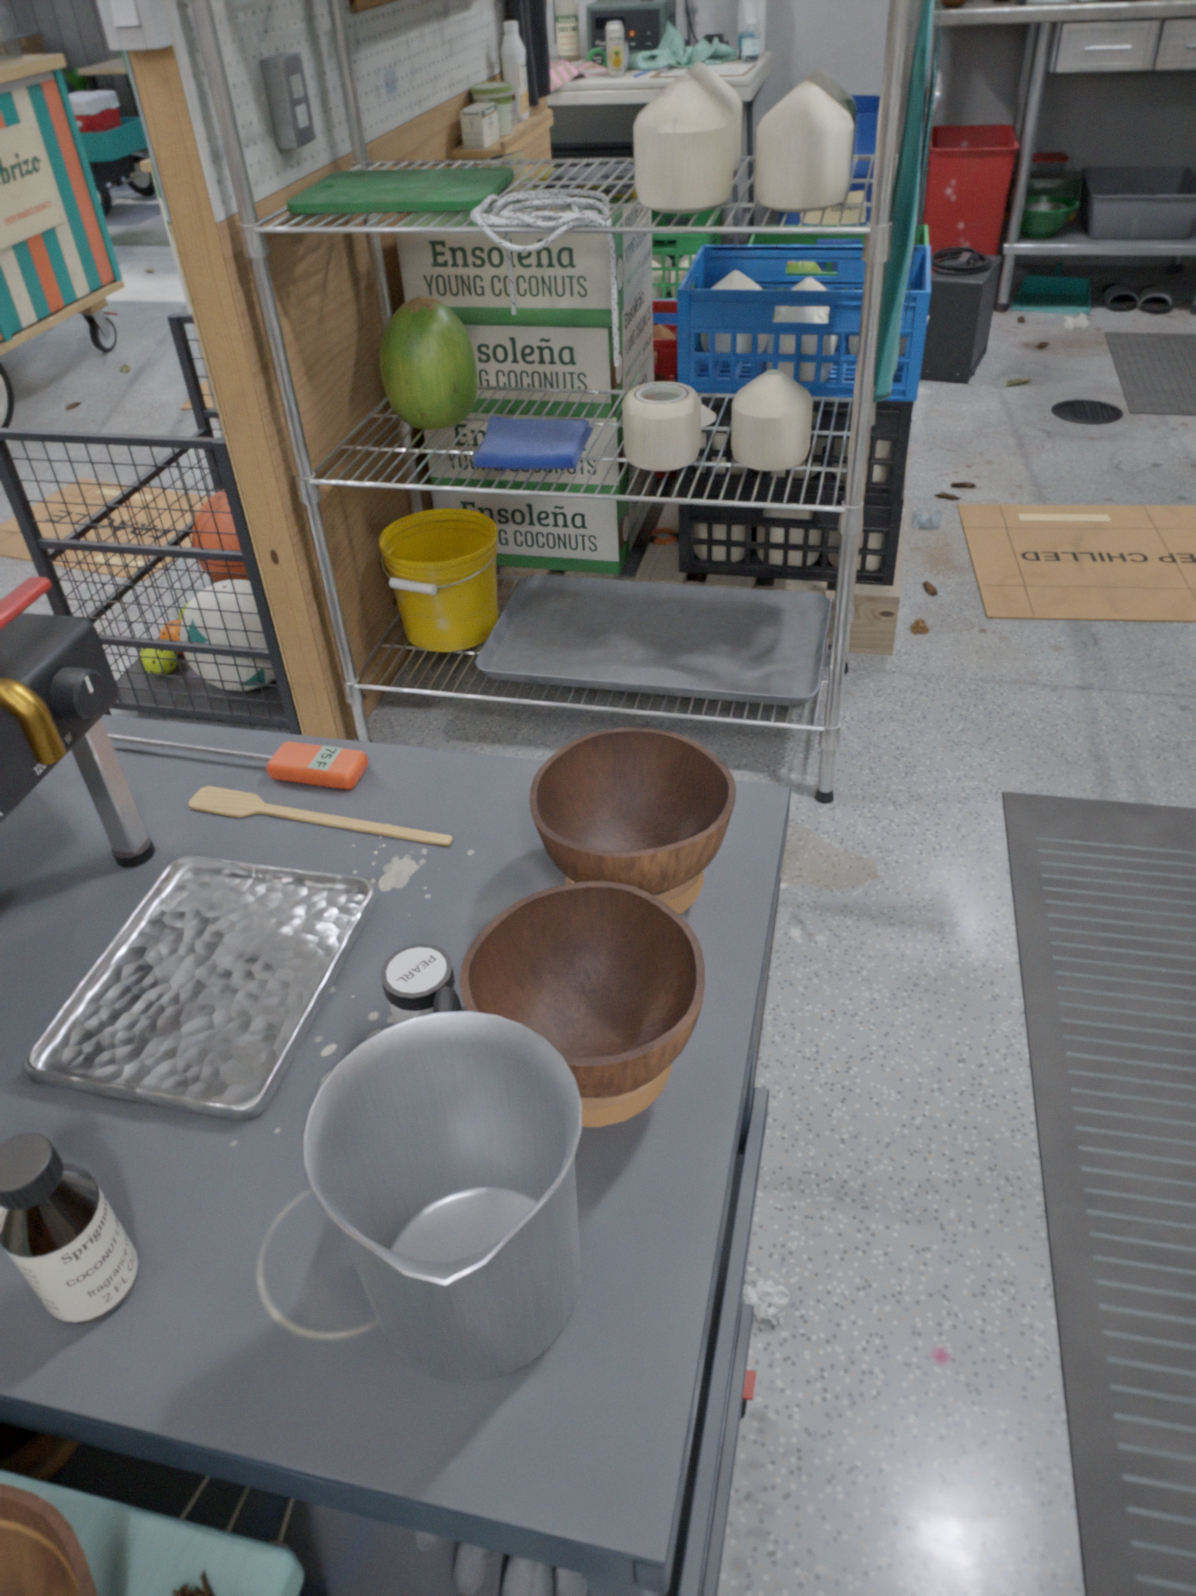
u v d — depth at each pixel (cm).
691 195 151.8
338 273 197.9
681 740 65.4
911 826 196.5
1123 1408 122.0
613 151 448.5
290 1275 48.5
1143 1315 129.5
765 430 173.5
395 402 196.8
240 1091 55.5
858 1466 119.6
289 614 202.6
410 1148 47.7
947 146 407.8
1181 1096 151.4
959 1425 122.1
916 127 143.5
